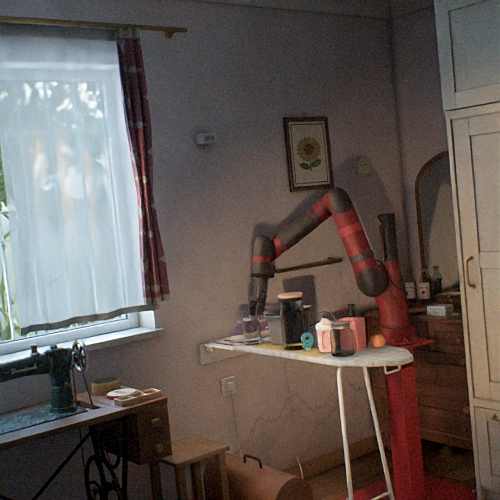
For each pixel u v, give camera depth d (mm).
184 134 3682
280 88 4051
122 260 3399
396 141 4599
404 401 3637
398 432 3678
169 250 3625
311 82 4185
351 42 4375
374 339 3113
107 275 3350
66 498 3299
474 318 3497
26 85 3147
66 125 3234
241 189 3888
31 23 3223
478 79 3311
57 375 2968
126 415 3000
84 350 3012
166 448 3064
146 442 3009
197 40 3733
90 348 3341
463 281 3510
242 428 3878
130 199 3610
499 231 3352
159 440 3045
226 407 3819
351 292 4357
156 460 3365
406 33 4488
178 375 3649
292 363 4084
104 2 3430
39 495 3079
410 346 3562
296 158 4100
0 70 3083
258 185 3955
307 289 4154
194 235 3712
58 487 3278
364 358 2951
